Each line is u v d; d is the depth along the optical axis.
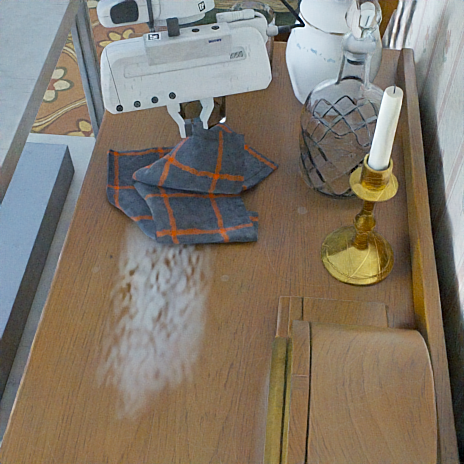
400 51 1.056
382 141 0.688
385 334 0.557
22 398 0.738
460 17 0.863
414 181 0.873
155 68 0.800
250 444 0.709
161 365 0.763
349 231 0.859
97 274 0.836
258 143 0.972
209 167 0.862
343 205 0.904
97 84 1.772
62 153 1.779
